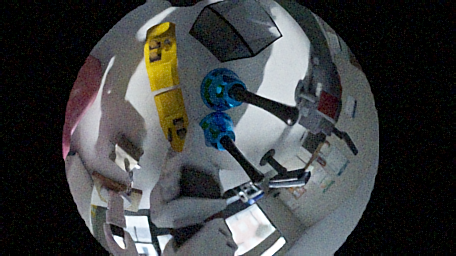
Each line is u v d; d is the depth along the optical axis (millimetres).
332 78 153
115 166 123
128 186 117
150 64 52
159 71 62
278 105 70
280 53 148
